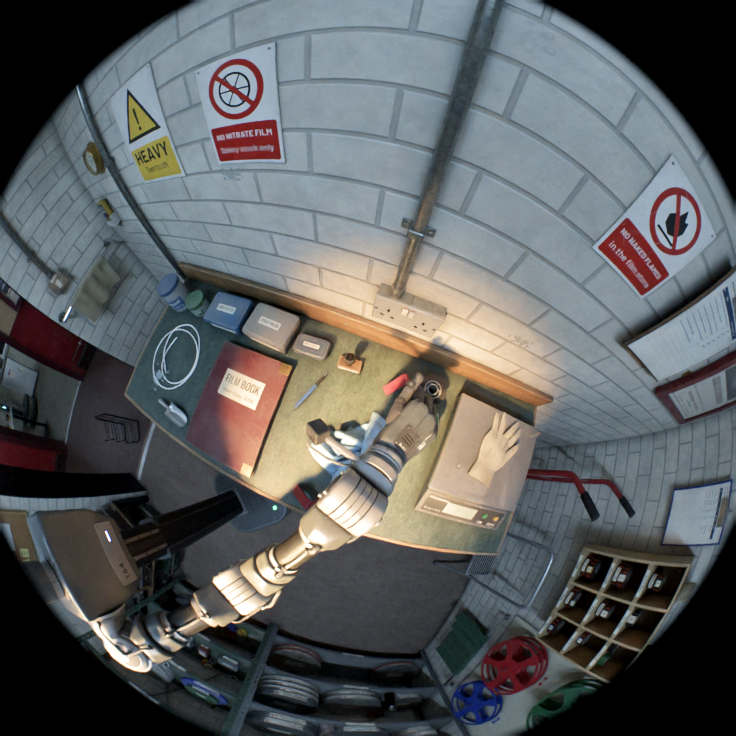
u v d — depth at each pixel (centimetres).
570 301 28.6
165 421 53.5
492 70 6.8
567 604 32.0
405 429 32.9
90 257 43.2
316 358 62.0
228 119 16.8
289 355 64.3
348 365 62.6
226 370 58.3
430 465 57.8
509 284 32.8
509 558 94.8
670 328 14.5
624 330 25.1
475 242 28.9
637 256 14.0
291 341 64.3
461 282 37.4
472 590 102.1
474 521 50.7
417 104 13.7
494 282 34.0
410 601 105.7
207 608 17.2
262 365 59.9
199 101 12.5
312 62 9.7
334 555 116.6
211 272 62.5
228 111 15.5
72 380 120.2
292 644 72.6
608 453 67.2
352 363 58.9
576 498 75.0
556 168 13.4
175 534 45.5
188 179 28.7
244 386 57.5
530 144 12.8
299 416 59.1
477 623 73.4
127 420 124.7
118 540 17.9
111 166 18.2
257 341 64.2
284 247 44.6
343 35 6.0
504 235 25.5
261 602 22.3
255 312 61.7
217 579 22.6
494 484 51.2
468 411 57.2
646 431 45.5
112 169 19.2
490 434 54.0
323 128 19.0
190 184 30.0
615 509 47.6
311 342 62.4
